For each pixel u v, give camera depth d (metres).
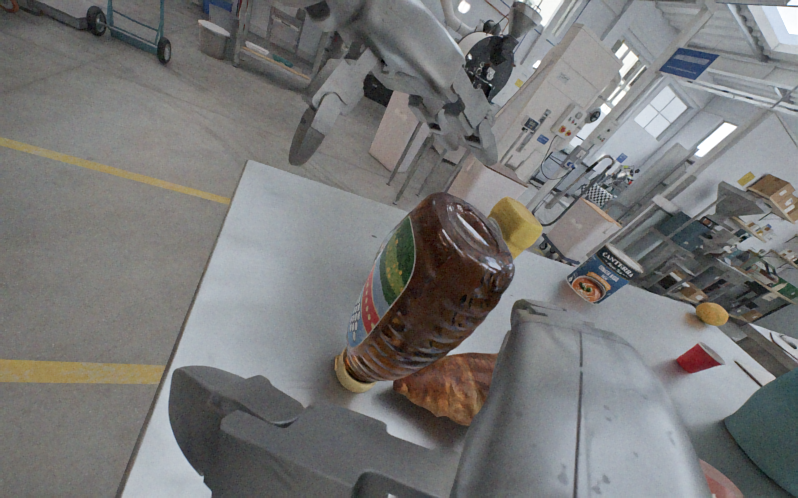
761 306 5.920
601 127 3.209
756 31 4.713
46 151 1.286
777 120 3.093
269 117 2.657
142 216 1.275
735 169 3.495
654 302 0.898
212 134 2.010
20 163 1.188
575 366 0.062
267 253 0.307
